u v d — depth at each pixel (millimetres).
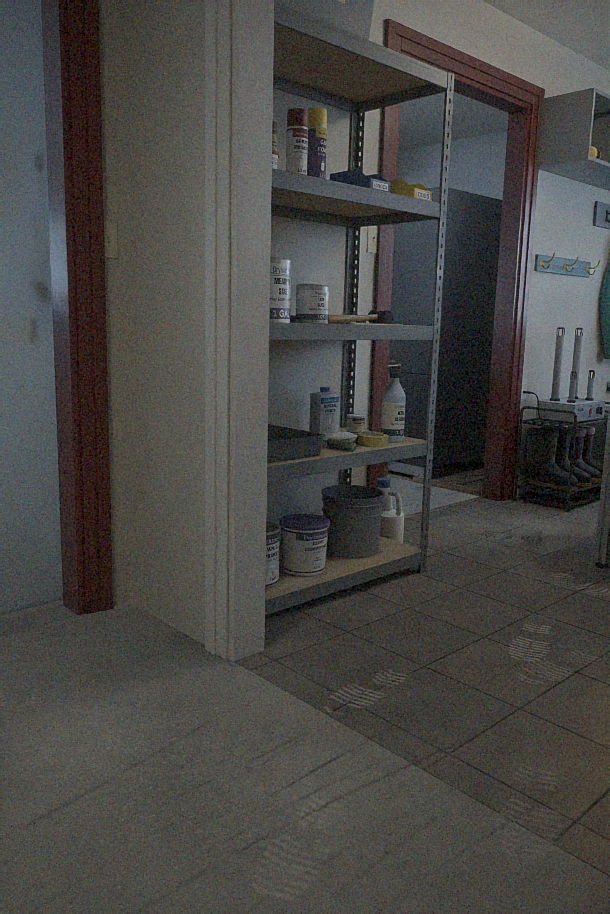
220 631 2111
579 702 1916
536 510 3896
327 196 2247
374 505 2730
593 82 4100
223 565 2065
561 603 2597
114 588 2469
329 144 2831
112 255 2280
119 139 2245
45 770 1576
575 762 1651
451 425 4628
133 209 2233
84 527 2348
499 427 4024
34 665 2045
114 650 2149
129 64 2166
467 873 1310
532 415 4184
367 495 2912
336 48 2311
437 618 2439
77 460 2308
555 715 1849
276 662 2098
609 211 4409
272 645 2207
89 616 2386
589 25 3576
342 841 1383
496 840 1395
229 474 2017
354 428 2915
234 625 2078
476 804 1499
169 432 2218
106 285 2287
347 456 2484
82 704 1847
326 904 1233
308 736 1729
